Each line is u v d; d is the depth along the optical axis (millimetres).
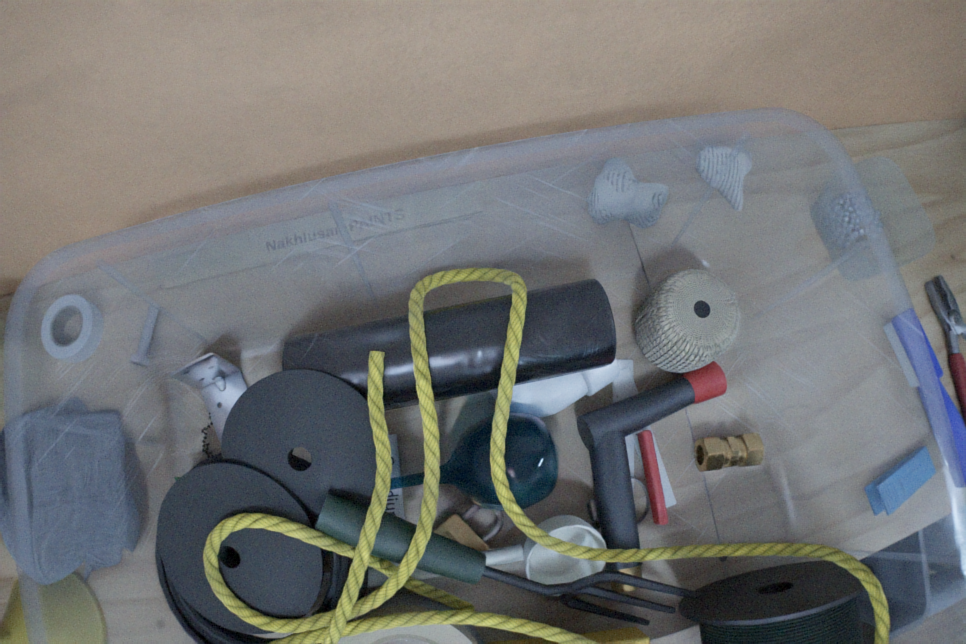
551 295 383
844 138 552
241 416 361
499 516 431
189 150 388
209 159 404
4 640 330
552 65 392
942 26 388
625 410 430
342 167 462
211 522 349
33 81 277
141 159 380
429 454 352
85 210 416
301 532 339
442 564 347
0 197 362
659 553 390
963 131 563
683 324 412
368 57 347
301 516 350
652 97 452
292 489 356
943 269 507
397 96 392
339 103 384
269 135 398
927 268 507
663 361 444
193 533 351
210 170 418
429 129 439
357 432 362
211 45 301
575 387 430
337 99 379
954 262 510
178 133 366
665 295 420
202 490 354
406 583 385
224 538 341
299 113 383
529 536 378
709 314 415
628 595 384
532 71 395
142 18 266
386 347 372
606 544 406
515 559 408
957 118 572
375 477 364
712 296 418
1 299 498
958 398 464
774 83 457
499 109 432
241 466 354
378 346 372
